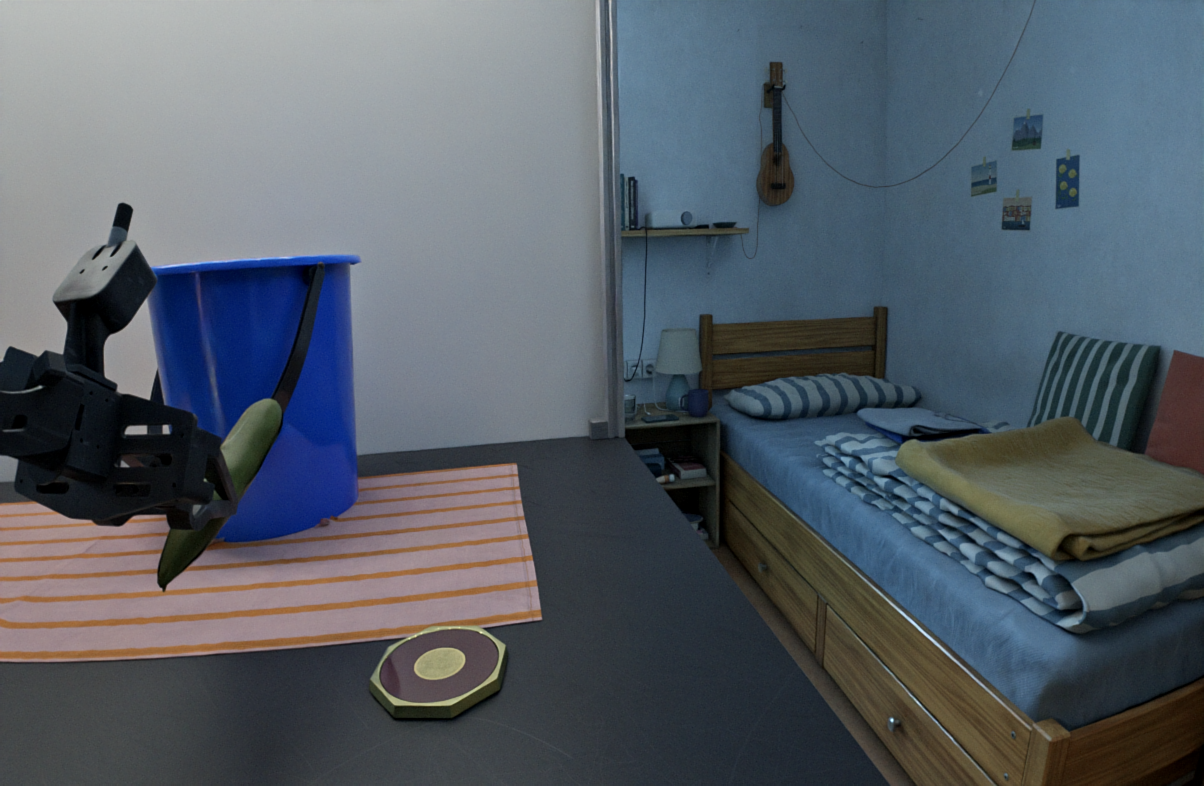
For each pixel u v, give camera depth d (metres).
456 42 0.940
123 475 0.340
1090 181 1.825
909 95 2.716
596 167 1.011
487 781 0.363
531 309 1.028
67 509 0.340
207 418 0.657
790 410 2.541
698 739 0.392
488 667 0.455
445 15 0.931
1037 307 2.087
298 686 0.447
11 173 0.833
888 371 3.024
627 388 2.899
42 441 0.287
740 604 0.544
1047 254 2.026
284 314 0.669
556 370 1.052
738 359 2.913
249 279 0.641
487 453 1.000
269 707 0.423
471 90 0.956
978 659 1.216
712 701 0.426
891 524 1.562
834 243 2.959
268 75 0.895
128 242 0.357
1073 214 1.903
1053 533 1.068
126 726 0.394
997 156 2.223
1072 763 1.016
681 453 2.966
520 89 0.970
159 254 0.903
